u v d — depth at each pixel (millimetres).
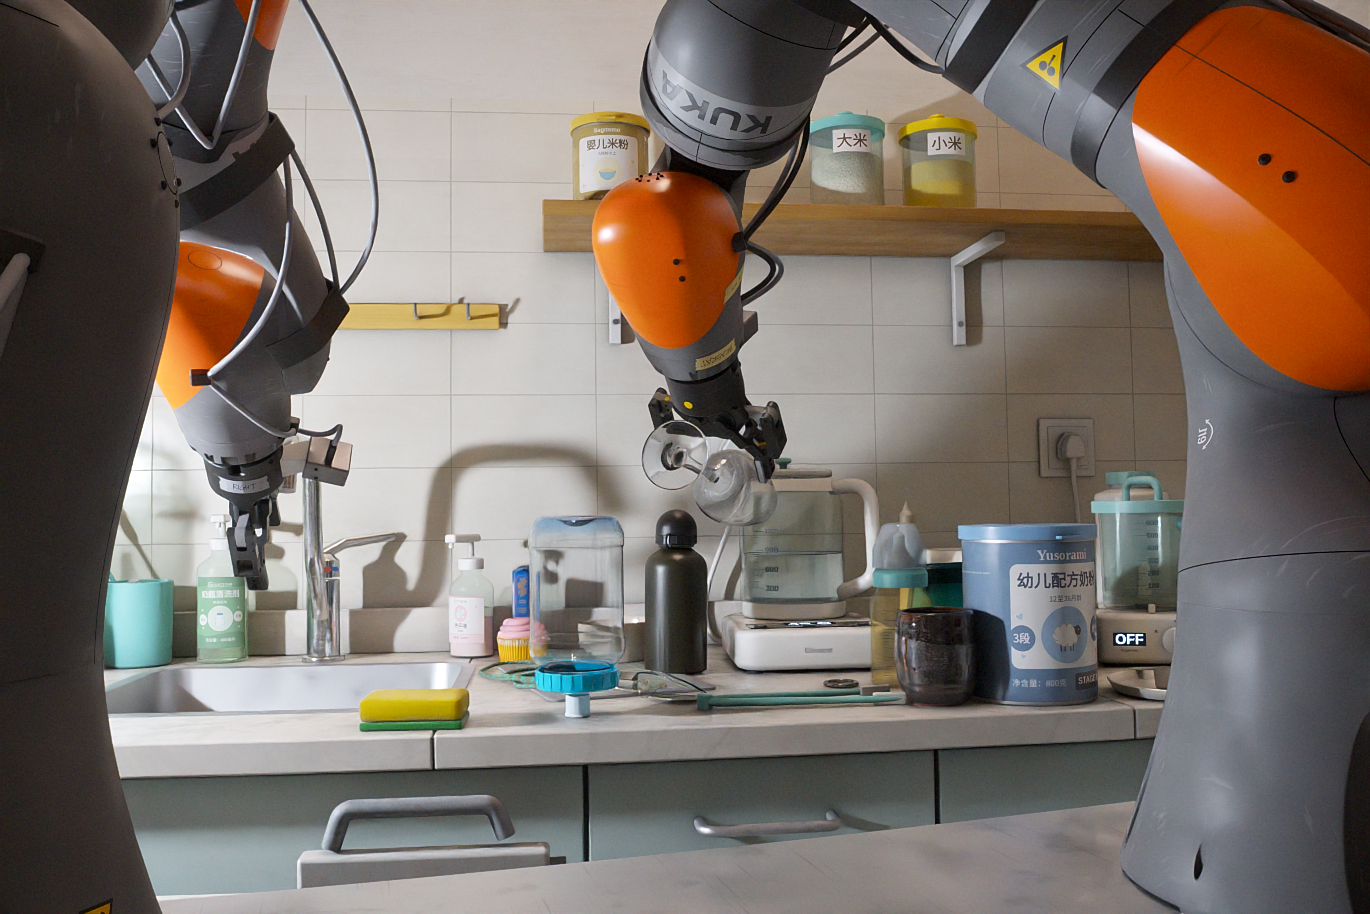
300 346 976
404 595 1556
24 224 392
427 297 1581
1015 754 1051
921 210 1454
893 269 1664
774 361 1635
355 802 907
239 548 1101
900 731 1018
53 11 416
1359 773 551
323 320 988
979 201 1686
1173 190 594
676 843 1009
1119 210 1712
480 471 1577
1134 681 1167
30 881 391
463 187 1595
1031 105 661
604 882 659
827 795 1028
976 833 744
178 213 471
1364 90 541
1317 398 650
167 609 1426
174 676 1373
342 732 984
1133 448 1695
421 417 1572
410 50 1596
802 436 1635
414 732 982
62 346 405
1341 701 559
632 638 1376
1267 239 558
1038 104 656
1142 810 650
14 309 382
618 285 998
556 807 998
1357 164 530
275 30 821
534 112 1612
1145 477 1350
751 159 881
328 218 1570
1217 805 588
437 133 1594
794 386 1637
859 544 1636
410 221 1584
